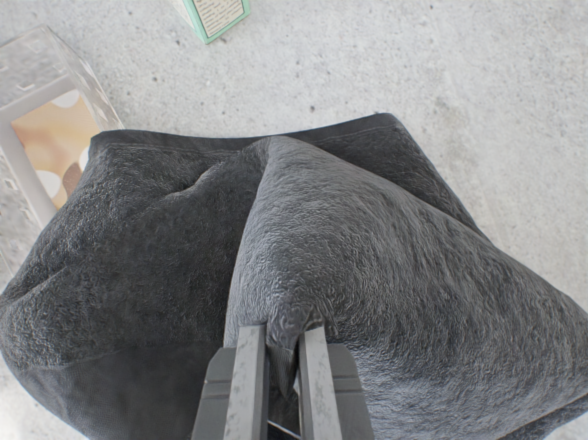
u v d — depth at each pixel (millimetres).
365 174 159
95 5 258
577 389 168
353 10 256
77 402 149
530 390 158
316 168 151
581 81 249
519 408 159
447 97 249
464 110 248
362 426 75
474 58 252
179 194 186
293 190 137
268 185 147
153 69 252
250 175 203
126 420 151
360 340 113
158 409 157
